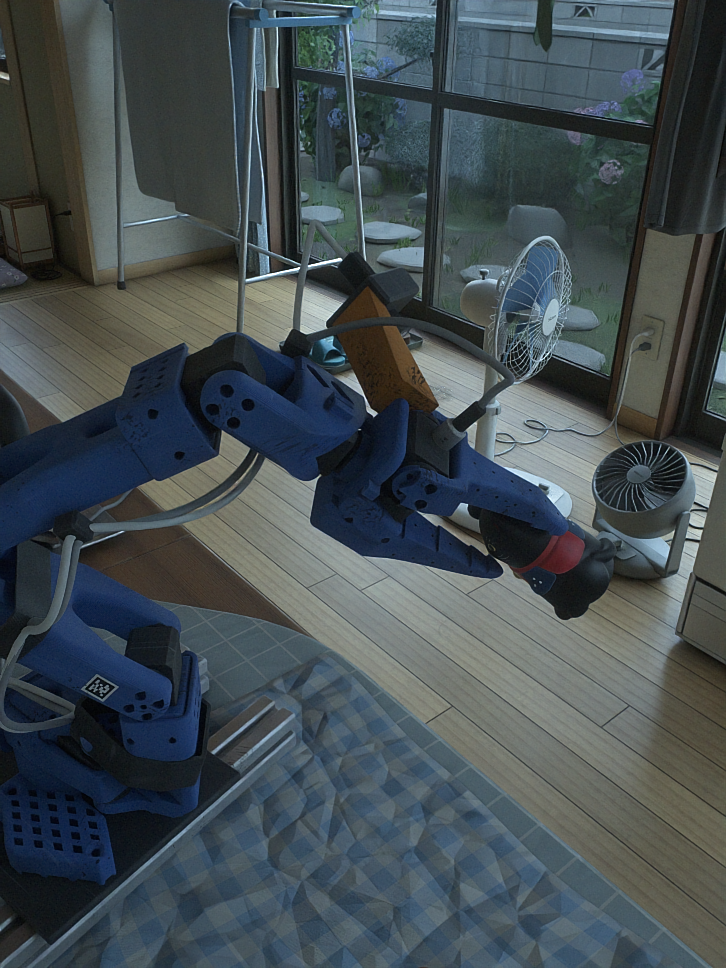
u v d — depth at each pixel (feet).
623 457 6.940
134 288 12.462
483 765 5.224
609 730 5.477
